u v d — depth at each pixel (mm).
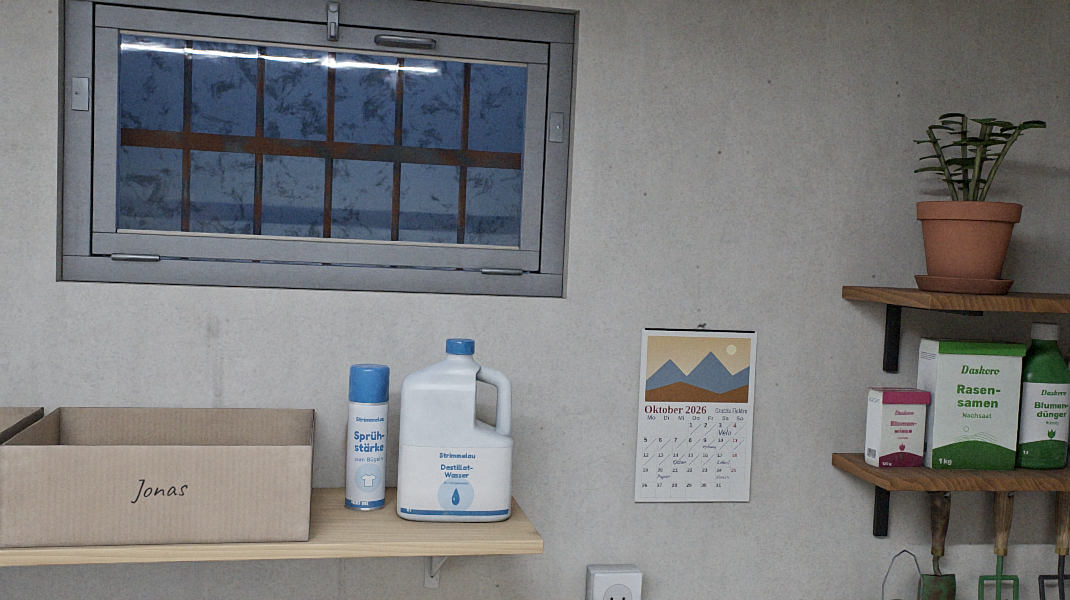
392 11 1675
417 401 1482
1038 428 1775
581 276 1736
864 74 1811
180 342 1617
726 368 1795
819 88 1797
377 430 1540
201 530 1350
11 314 1567
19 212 1560
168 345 1614
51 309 1577
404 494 1494
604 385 1757
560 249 1757
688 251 1770
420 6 1684
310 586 1683
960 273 1667
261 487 1362
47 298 1575
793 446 1833
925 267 1860
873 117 1820
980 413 1746
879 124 1823
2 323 1566
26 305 1570
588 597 1751
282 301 1643
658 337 1768
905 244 1849
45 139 1560
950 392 1739
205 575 1649
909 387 1870
